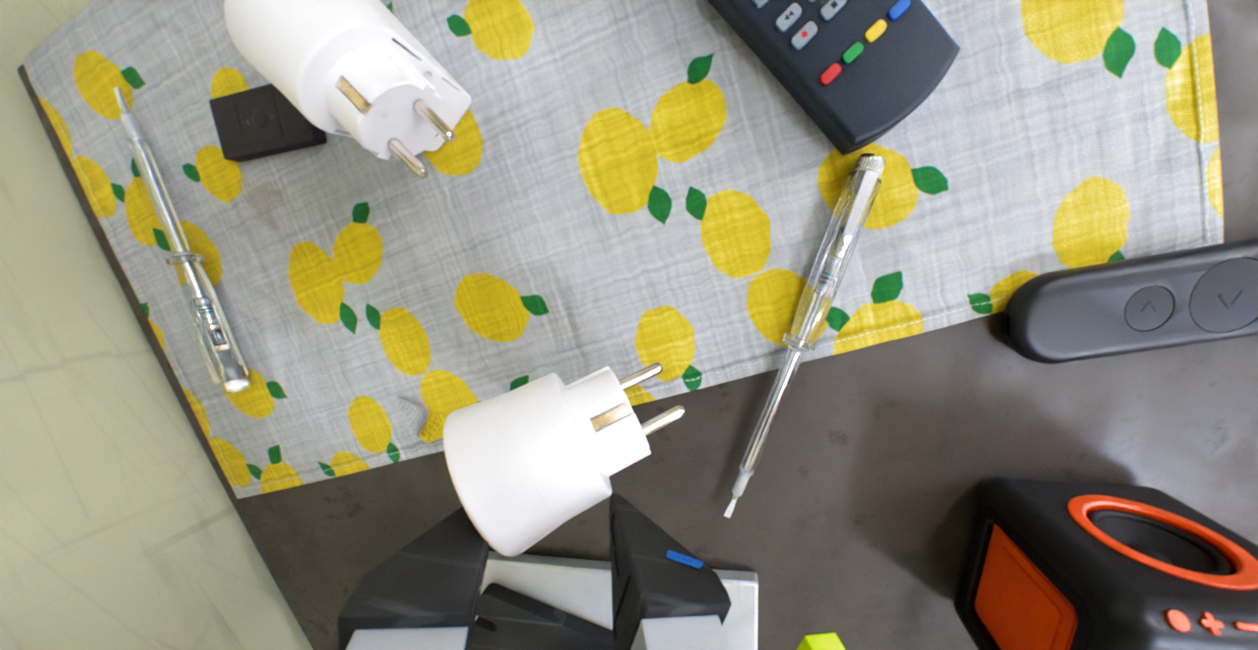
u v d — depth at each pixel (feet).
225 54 0.676
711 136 0.588
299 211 0.719
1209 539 0.462
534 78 0.607
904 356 0.616
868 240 0.584
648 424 0.479
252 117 0.666
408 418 0.762
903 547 0.684
